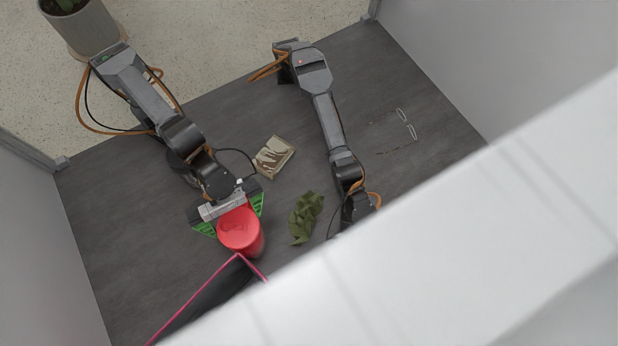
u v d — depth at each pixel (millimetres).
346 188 795
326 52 1251
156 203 1039
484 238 80
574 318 674
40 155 999
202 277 957
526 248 79
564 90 807
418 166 1080
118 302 934
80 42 1936
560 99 826
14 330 629
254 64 2138
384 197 1042
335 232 1002
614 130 90
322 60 845
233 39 2214
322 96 814
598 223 81
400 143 1111
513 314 74
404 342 72
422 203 83
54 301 773
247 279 921
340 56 1244
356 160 786
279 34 2228
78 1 1825
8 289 666
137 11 2309
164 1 2342
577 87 778
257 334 72
